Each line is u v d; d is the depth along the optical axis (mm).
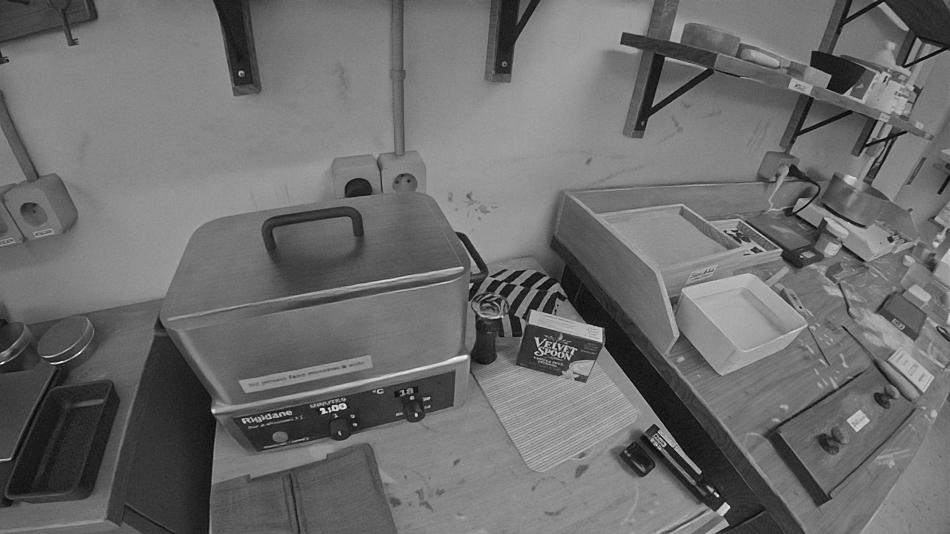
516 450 447
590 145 683
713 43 435
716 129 771
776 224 872
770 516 386
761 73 426
